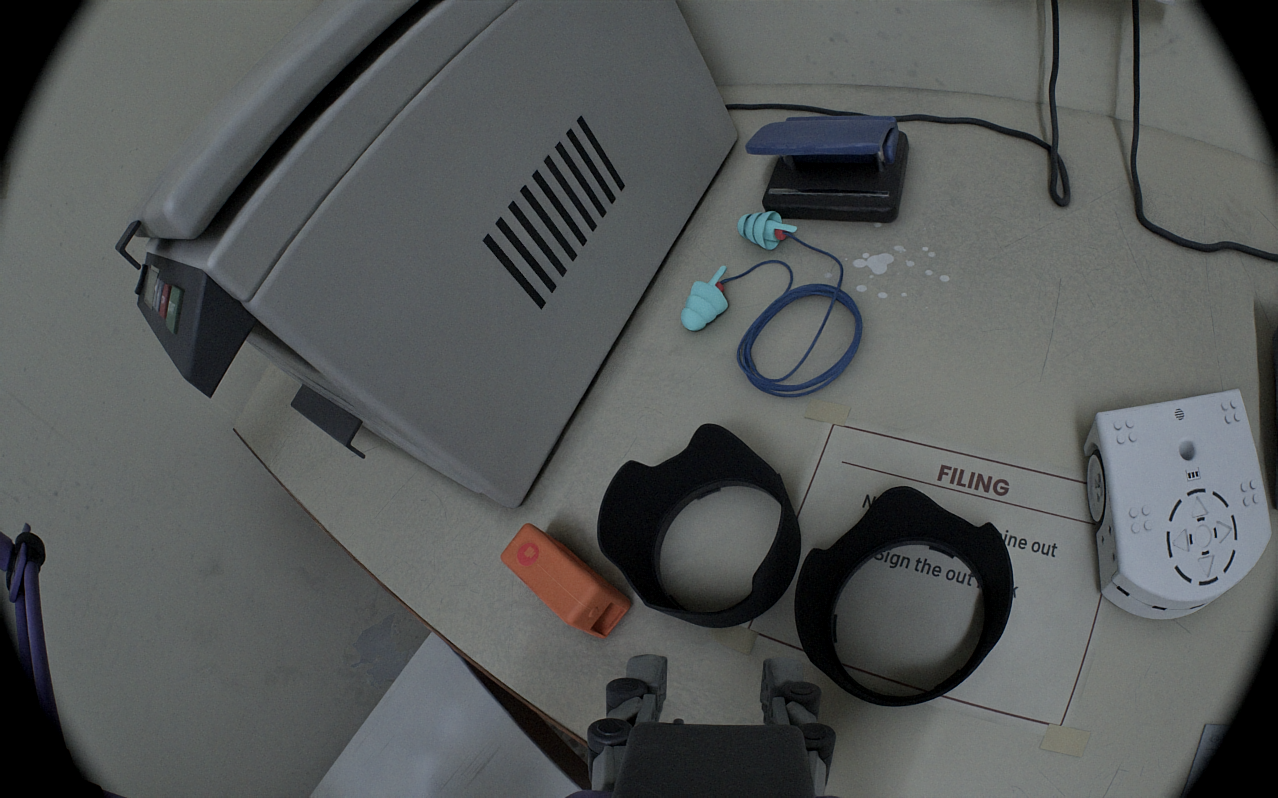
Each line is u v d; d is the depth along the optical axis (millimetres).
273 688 882
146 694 661
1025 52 408
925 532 307
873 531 307
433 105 314
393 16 276
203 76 606
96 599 593
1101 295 332
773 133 453
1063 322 339
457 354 373
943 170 449
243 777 819
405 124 304
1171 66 305
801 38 543
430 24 295
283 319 277
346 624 1007
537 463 449
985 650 235
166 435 690
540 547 372
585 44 390
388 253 318
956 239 411
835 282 440
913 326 392
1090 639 240
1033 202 394
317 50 248
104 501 608
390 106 293
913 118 490
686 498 391
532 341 420
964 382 355
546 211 403
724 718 314
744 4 537
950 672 272
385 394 337
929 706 268
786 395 405
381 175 302
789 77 598
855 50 522
